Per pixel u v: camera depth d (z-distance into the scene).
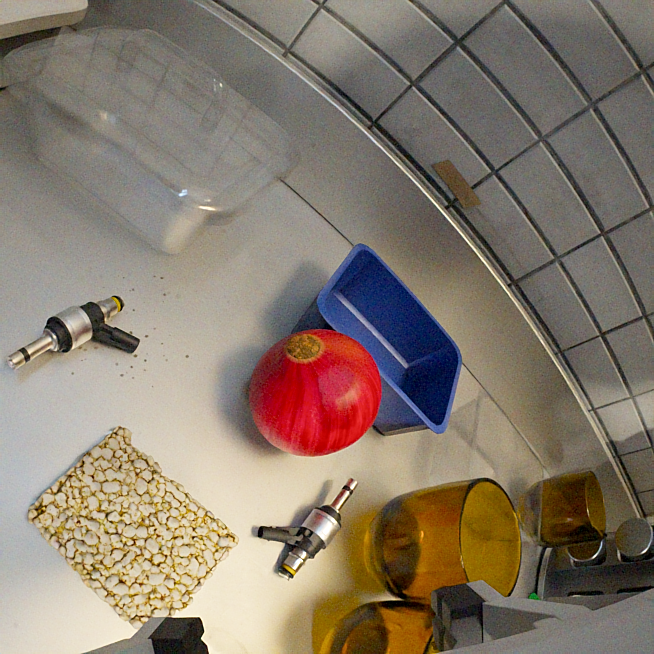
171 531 0.189
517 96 0.211
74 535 0.163
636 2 0.114
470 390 0.399
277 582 0.221
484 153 0.259
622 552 0.324
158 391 0.214
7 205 0.186
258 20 0.233
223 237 0.270
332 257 0.331
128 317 0.214
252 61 0.243
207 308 0.246
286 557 0.229
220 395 0.234
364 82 0.252
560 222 0.271
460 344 0.387
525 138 0.234
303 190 0.327
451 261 0.322
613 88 0.168
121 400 0.201
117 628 0.168
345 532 0.257
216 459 0.222
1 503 0.155
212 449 0.222
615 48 0.146
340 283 0.308
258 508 0.228
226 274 0.262
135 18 0.229
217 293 0.253
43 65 0.203
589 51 0.158
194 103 0.289
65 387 0.185
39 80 0.215
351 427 0.197
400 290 0.292
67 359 0.189
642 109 0.167
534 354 0.352
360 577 0.254
